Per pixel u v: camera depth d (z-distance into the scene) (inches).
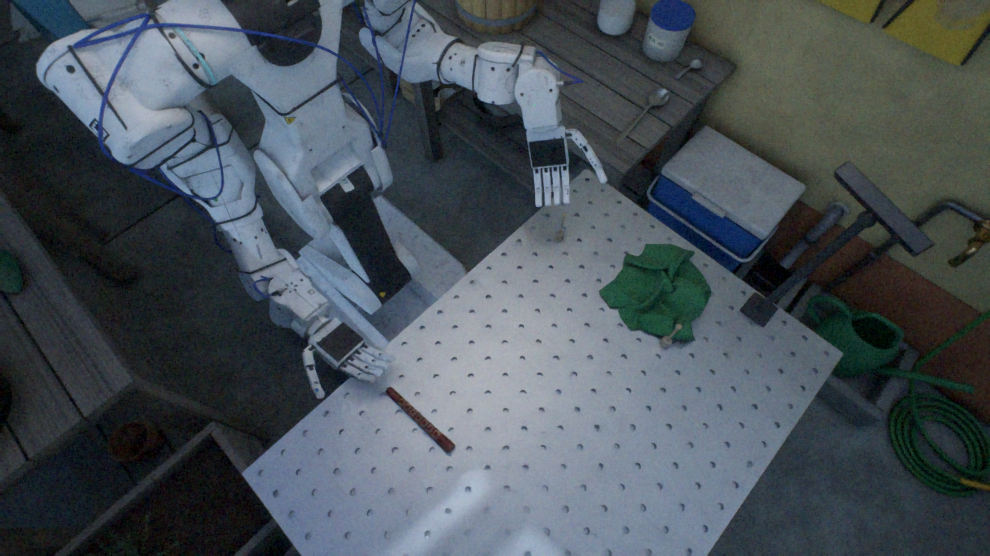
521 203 88.69
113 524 47.10
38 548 47.51
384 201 70.81
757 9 56.37
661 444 39.01
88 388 41.01
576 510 36.85
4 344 42.77
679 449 38.84
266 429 70.61
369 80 102.97
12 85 102.20
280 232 85.82
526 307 44.41
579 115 58.28
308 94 31.17
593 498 37.22
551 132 39.41
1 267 46.05
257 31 25.27
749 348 42.66
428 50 39.36
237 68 26.11
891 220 29.29
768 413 40.13
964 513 65.73
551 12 66.94
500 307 44.41
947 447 69.57
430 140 87.52
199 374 74.27
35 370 41.71
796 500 66.43
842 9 48.65
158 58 23.64
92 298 70.59
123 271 79.02
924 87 49.99
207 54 24.52
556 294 45.01
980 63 45.71
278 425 70.86
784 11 54.52
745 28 58.72
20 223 48.48
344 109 34.76
